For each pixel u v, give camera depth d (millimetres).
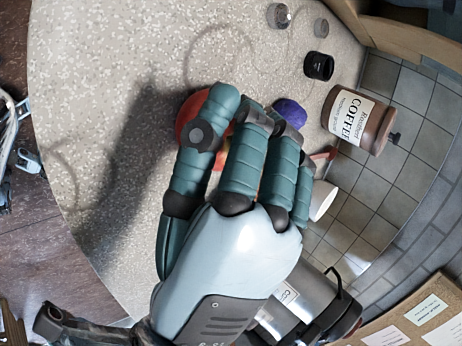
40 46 62
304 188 91
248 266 67
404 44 190
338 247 591
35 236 768
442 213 316
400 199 409
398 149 391
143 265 236
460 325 189
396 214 423
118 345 137
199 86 165
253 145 75
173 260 71
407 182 387
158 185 191
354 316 358
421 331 319
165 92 147
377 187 458
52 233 863
